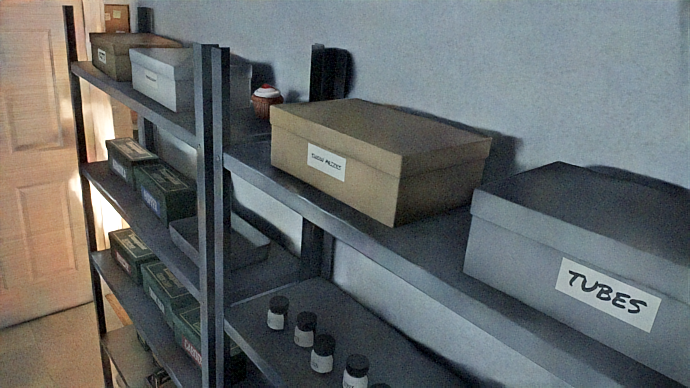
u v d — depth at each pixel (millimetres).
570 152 734
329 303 1145
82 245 3011
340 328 1064
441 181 721
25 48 2495
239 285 1184
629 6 639
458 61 854
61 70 2636
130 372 1926
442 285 572
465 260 584
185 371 1421
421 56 913
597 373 448
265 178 834
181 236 1279
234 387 1380
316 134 769
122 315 3074
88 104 2820
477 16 811
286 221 1371
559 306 510
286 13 1203
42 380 2535
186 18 1619
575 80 710
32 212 2765
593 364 455
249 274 1232
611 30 661
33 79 2563
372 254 656
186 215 1443
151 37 1618
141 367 1956
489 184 567
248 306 1111
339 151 735
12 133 2581
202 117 968
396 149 668
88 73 1539
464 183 762
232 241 1373
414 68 930
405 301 1060
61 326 2935
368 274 1139
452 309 567
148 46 1466
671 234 477
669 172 638
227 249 1052
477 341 930
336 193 763
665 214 525
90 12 2674
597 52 680
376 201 699
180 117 1137
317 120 781
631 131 665
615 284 464
